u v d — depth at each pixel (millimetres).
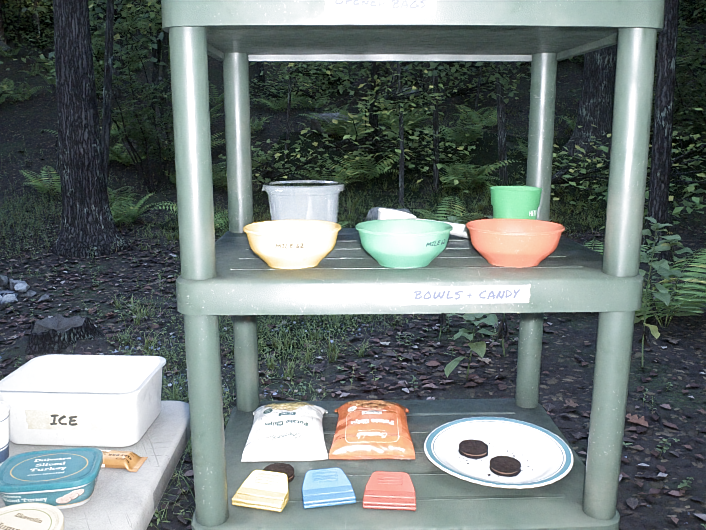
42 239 6413
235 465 968
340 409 1107
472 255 891
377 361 3526
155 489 955
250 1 686
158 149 8468
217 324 781
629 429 2738
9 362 3543
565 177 7718
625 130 731
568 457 949
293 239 775
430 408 1164
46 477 885
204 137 729
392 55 1072
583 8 692
